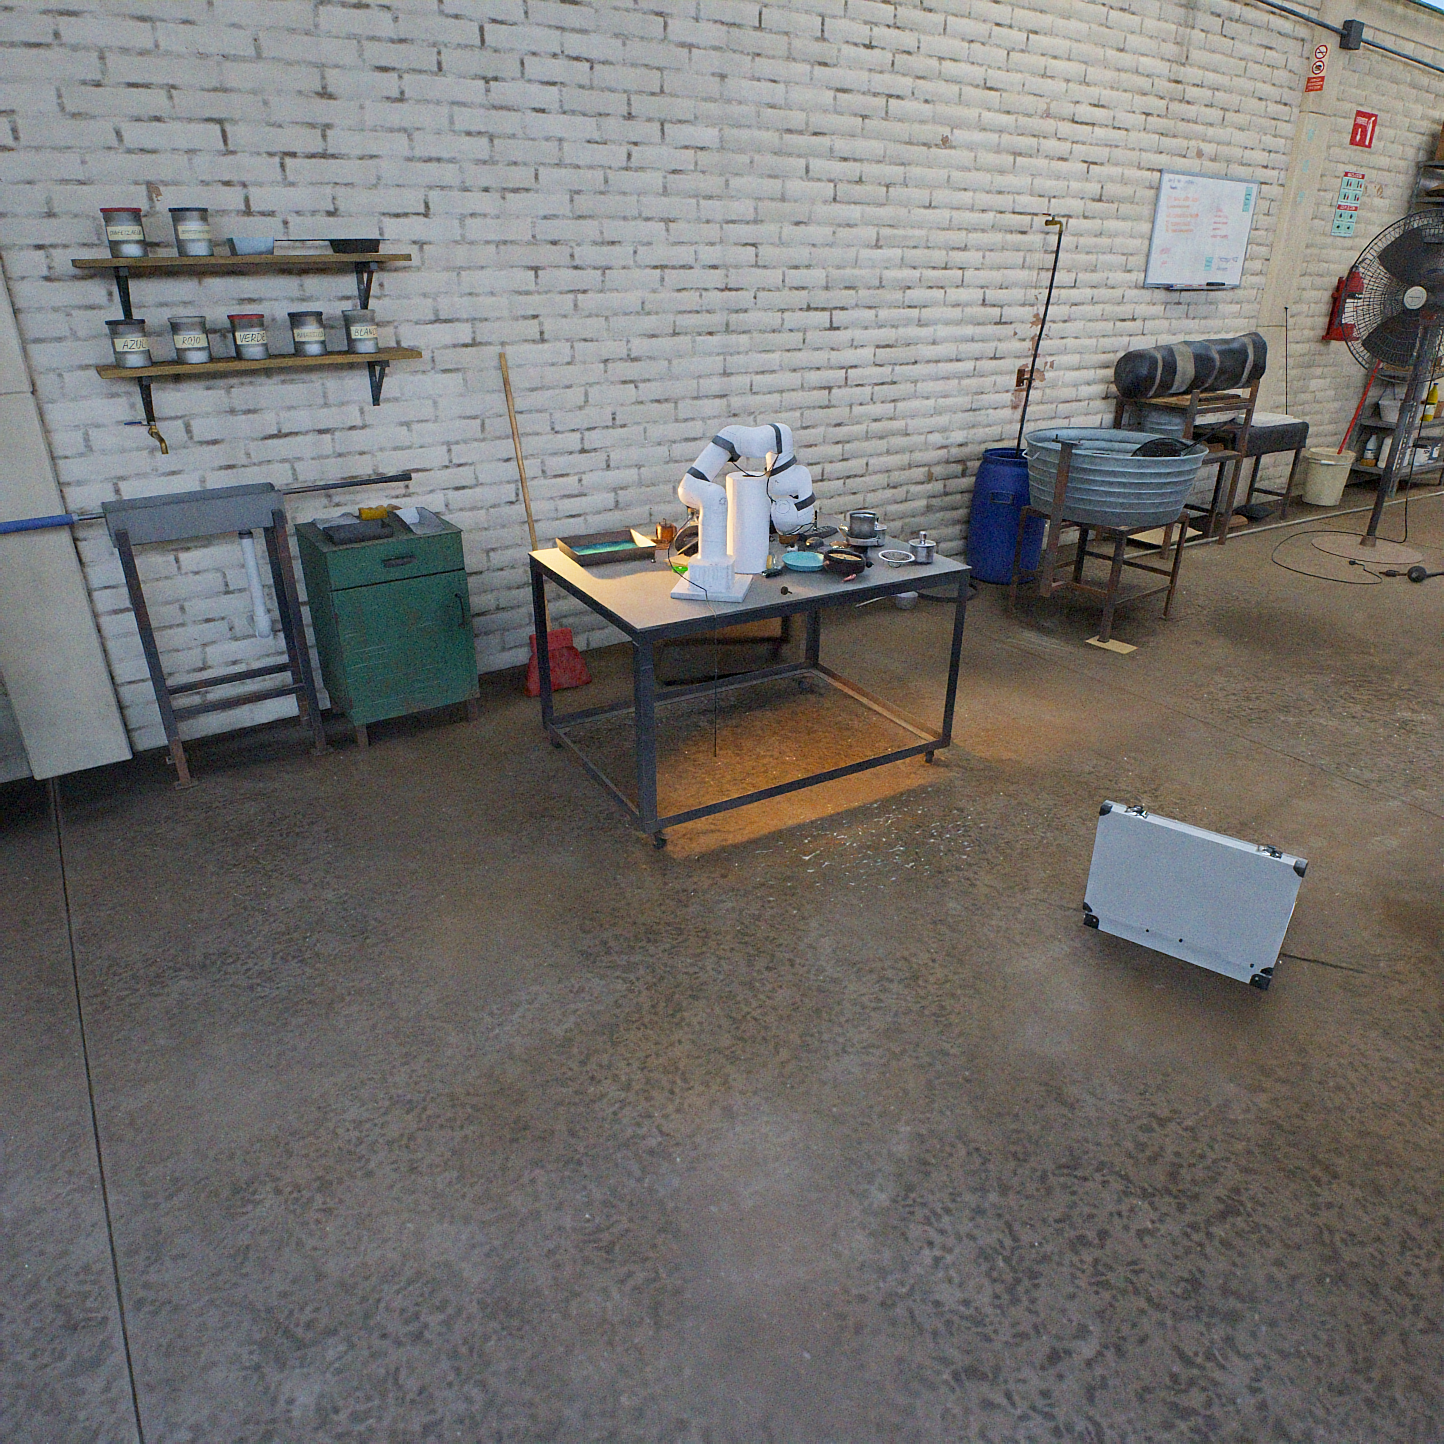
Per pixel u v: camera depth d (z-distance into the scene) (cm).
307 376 328.2
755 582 289.6
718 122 375.6
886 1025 223.4
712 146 377.8
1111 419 575.3
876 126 414.6
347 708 340.2
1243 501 682.7
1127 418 583.4
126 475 309.0
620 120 354.6
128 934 249.8
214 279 302.3
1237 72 527.8
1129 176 510.3
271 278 311.1
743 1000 230.7
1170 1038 219.5
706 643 392.5
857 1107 201.7
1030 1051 216.1
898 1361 154.2
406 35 306.3
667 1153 190.9
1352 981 236.6
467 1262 169.2
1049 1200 181.3
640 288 383.4
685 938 251.4
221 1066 209.5
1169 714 376.1
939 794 319.2
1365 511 690.7
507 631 406.3
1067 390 544.1
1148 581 530.5
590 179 356.3
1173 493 423.0
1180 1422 145.1
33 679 310.1
